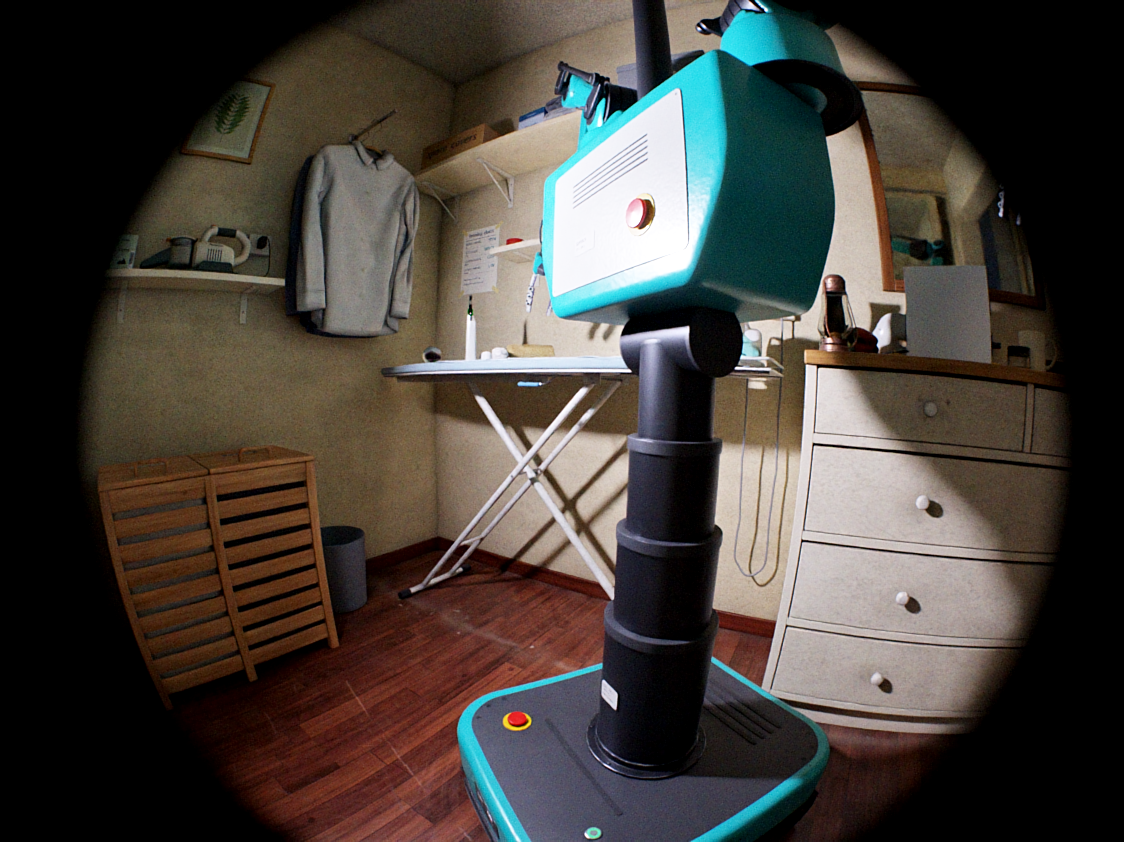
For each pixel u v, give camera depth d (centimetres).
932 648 70.0
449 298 190.8
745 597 135.5
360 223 138.7
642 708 53.3
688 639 52.3
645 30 45.0
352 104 135.2
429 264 188.7
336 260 129.2
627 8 122.0
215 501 85.9
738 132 30.5
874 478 76.9
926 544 71.7
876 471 76.6
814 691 84.9
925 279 72.1
